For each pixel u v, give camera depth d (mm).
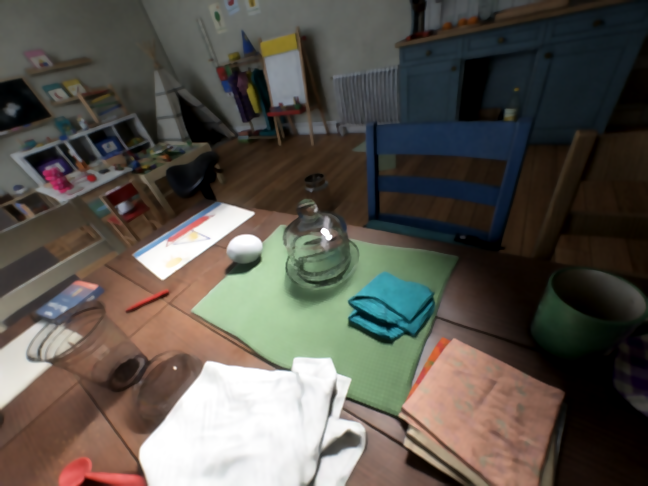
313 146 3426
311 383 334
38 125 3406
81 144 3780
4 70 3100
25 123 3305
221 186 3044
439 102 2370
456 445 275
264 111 3585
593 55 1743
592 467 253
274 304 493
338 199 2248
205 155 1722
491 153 596
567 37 1749
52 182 2105
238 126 4552
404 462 285
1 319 715
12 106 3194
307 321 449
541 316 324
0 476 364
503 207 625
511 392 301
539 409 282
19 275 1119
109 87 3745
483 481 254
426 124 652
